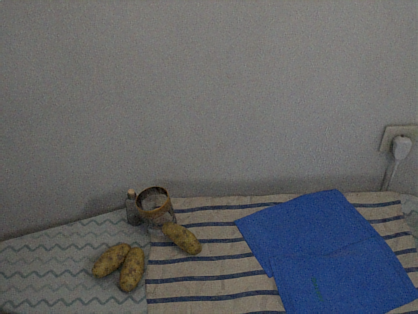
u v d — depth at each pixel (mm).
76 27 948
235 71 1031
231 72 1032
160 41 976
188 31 964
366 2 939
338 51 1009
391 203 1207
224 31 967
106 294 1017
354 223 1154
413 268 1067
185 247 1062
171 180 1241
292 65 1027
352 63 1030
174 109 1091
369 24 971
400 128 1145
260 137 1157
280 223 1153
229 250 1100
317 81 1057
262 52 1003
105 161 1187
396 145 1145
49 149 1153
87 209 1300
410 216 1179
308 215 1171
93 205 1290
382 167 1243
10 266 1066
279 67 1029
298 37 983
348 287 1026
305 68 1033
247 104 1090
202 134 1143
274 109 1103
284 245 1105
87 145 1150
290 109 1105
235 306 997
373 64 1034
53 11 924
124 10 928
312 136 1162
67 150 1158
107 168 1203
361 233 1132
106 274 1030
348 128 1150
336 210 1184
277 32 974
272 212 1177
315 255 1086
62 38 962
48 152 1159
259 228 1141
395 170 1205
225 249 1102
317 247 1102
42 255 1088
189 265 1070
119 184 1242
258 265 1071
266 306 998
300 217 1167
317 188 1285
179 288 1027
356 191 1299
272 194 1292
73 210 1300
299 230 1138
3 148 1145
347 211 1182
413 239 1126
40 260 1078
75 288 1027
